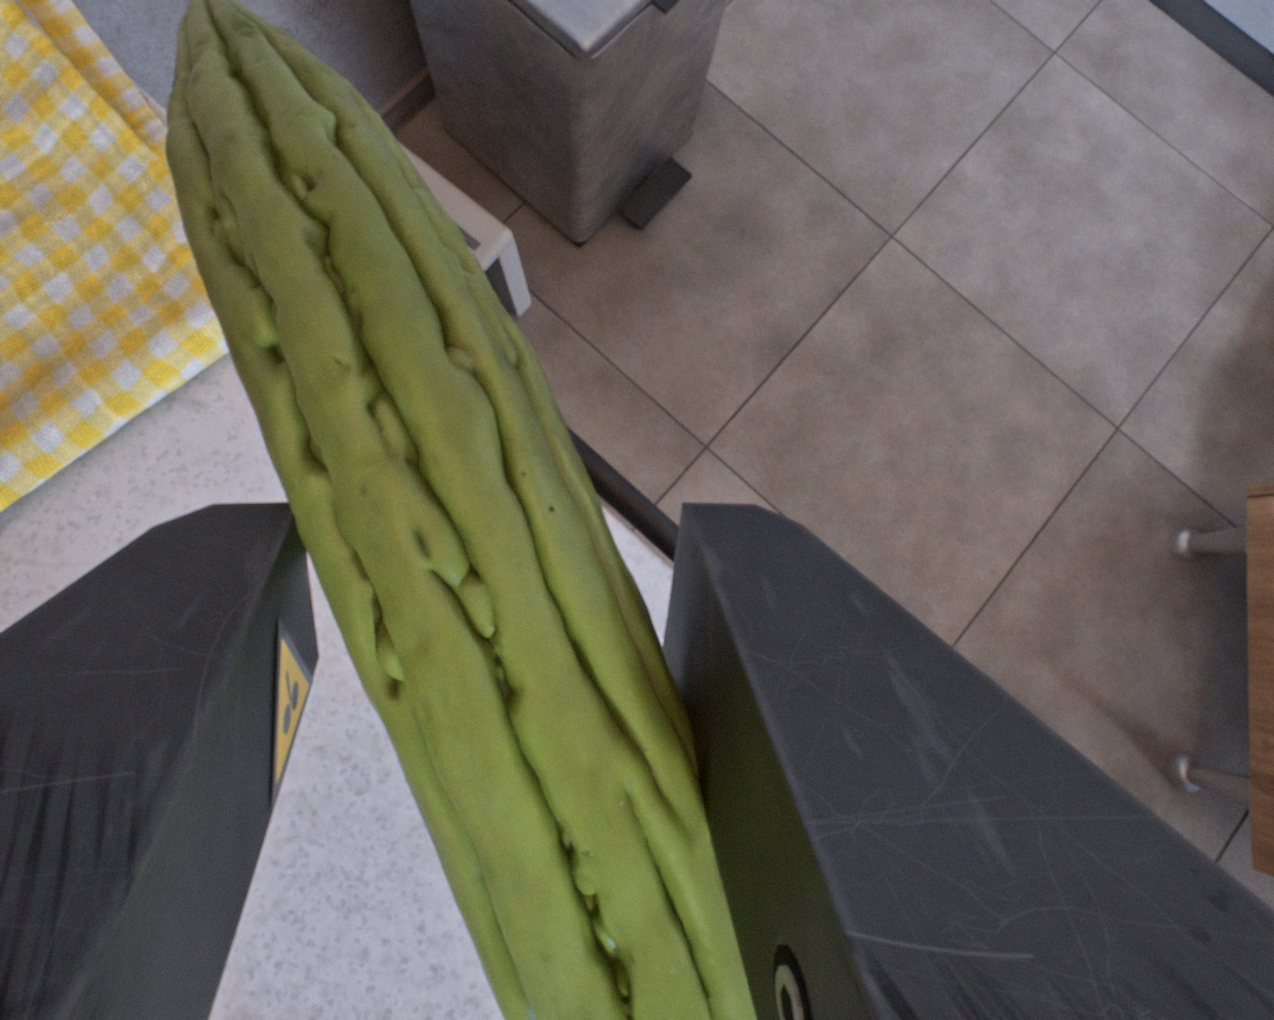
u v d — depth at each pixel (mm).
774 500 1115
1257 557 996
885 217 1206
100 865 53
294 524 92
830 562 93
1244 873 1069
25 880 52
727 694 81
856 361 1161
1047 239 1219
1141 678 1106
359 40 988
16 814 56
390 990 173
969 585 1113
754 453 1125
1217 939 56
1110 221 1232
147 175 194
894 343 1170
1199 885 59
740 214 1190
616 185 1069
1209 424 1183
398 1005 173
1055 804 65
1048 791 66
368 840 178
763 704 71
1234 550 1042
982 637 1101
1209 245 1236
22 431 178
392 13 1001
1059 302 1201
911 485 1133
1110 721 1093
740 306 1163
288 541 89
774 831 67
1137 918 56
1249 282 1230
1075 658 1105
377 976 173
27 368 185
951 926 54
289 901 175
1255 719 965
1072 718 1090
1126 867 60
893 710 72
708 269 1170
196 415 192
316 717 182
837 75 1244
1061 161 1245
